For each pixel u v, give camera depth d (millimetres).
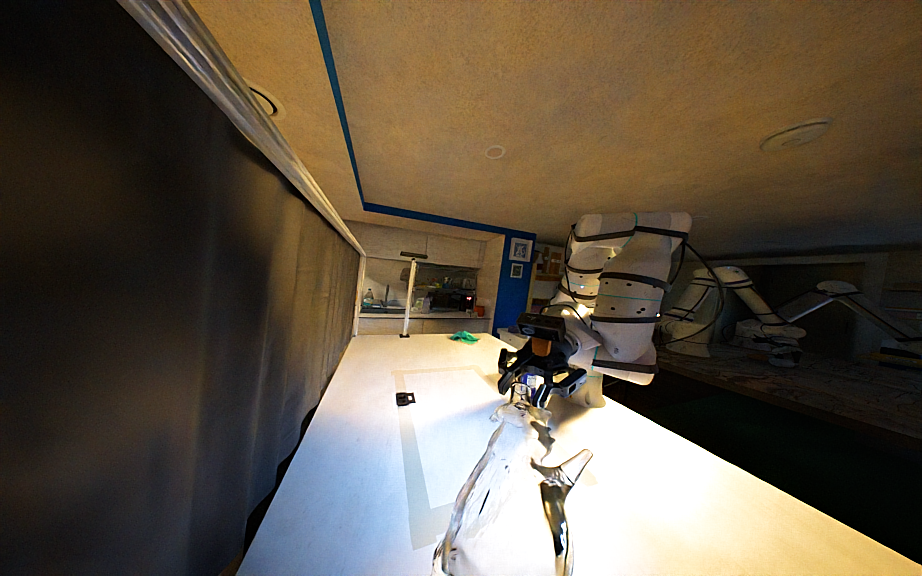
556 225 1716
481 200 1316
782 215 1212
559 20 409
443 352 989
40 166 80
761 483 394
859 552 292
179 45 102
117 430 110
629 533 295
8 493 82
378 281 2248
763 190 962
